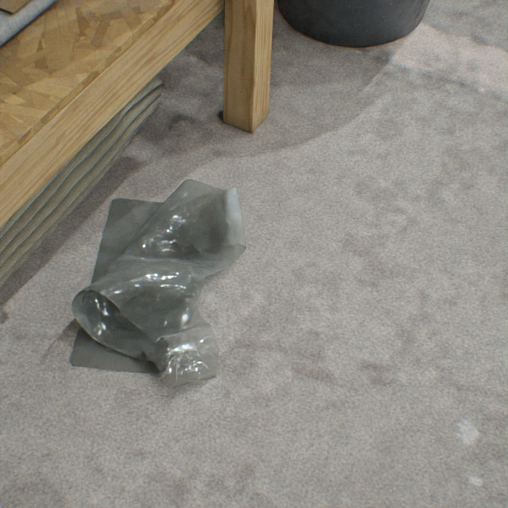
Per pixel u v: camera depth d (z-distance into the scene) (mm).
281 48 1757
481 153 1613
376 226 1515
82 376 1343
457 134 1638
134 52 1363
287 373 1354
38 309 1408
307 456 1279
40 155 1269
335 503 1241
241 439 1292
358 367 1362
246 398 1329
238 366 1359
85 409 1313
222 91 1687
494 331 1403
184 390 1334
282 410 1319
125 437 1290
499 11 1833
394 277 1457
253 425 1304
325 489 1252
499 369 1365
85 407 1315
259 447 1285
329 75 1717
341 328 1400
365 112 1664
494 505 1244
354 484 1257
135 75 1385
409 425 1310
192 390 1334
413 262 1474
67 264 1457
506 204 1548
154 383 1339
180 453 1278
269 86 1619
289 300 1427
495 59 1752
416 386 1346
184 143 1611
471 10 1833
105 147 1527
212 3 1488
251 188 1555
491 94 1698
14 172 1237
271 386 1341
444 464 1277
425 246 1493
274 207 1533
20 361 1355
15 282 1435
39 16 1362
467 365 1368
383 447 1290
